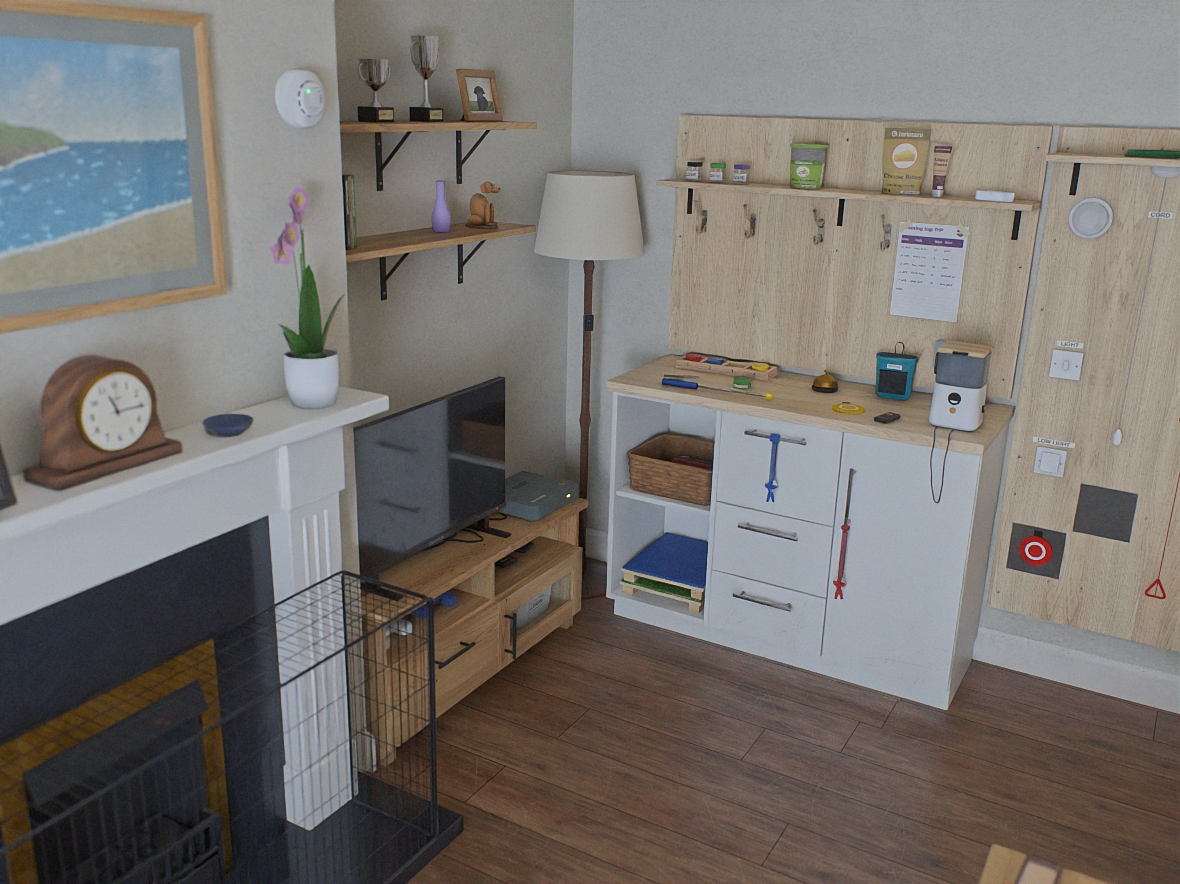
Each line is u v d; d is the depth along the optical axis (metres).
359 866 2.381
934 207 3.331
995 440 3.224
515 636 3.357
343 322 2.581
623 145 3.868
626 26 3.748
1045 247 3.201
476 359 3.689
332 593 2.582
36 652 1.999
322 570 2.545
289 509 2.398
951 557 3.161
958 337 3.393
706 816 2.828
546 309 4.025
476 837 2.726
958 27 3.217
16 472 1.923
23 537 1.875
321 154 2.425
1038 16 3.104
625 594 3.831
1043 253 3.208
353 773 2.768
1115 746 3.195
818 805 2.886
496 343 3.777
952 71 3.255
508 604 3.367
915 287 3.420
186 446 2.094
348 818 2.707
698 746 3.132
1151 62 2.994
